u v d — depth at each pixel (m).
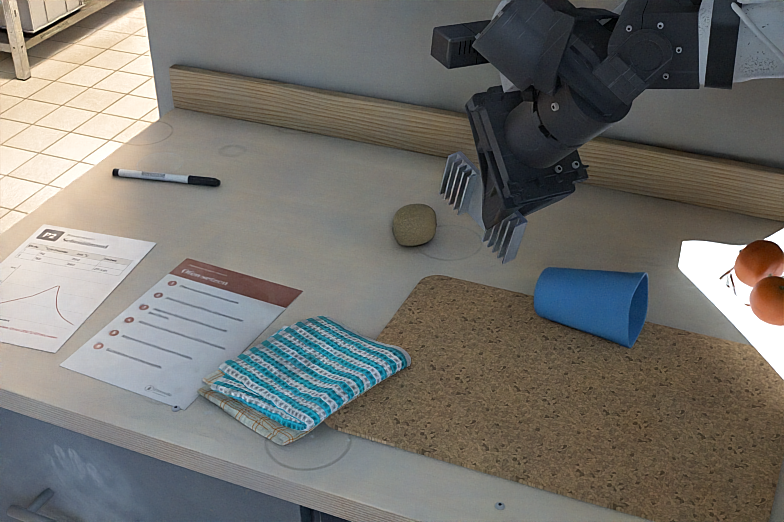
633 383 1.016
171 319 1.120
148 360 1.064
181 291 1.162
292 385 1.004
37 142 3.471
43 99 3.743
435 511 0.893
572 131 0.846
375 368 1.011
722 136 1.252
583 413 0.983
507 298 1.134
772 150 1.236
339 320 1.114
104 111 3.651
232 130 1.480
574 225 1.259
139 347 1.082
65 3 4.019
